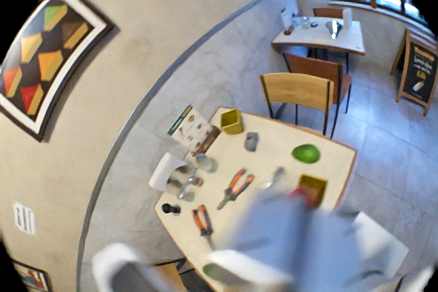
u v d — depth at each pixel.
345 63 1.243
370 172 0.772
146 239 0.769
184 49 0.529
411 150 0.539
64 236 0.331
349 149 0.375
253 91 0.985
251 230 0.066
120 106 0.448
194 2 0.423
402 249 0.169
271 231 0.066
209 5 0.476
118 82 0.403
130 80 0.435
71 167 0.353
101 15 0.207
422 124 0.461
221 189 0.565
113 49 0.328
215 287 0.385
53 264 0.228
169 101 0.597
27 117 0.142
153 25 0.382
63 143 0.306
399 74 0.696
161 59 0.484
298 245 0.058
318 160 0.392
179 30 0.466
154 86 0.511
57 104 0.246
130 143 0.535
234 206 0.507
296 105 1.100
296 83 0.602
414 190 0.432
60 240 0.307
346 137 0.996
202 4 0.452
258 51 0.854
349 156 0.367
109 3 0.204
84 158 0.393
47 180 0.263
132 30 0.338
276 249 0.057
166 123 0.630
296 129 0.512
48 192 0.269
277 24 0.865
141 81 0.469
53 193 0.291
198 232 0.527
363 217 0.358
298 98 0.670
